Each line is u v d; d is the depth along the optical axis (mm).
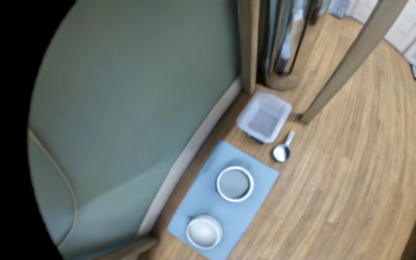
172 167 464
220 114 596
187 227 442
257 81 669
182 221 487
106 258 181
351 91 668
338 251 443
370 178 534
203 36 276
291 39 372
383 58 800
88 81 110
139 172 312
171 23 184
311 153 571
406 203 478
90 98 125
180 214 496
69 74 74
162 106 294
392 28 740
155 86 245
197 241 457
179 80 299
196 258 444
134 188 312
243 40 369
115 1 73
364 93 669
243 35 350
